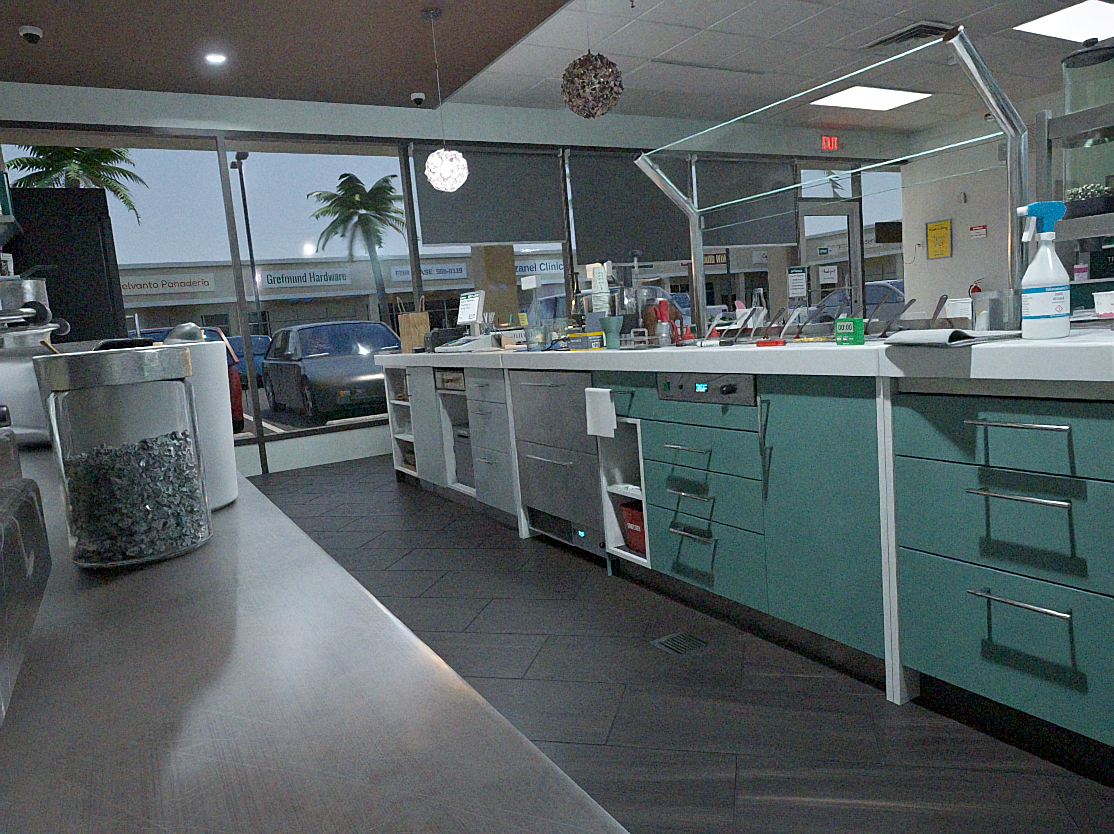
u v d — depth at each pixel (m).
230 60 5.062
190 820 0.165
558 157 7.232
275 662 0.243
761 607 2.245
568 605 2.705
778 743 1.747
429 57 5.323
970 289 9.127
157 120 5.547
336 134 6.180
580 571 3.062
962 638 1.701
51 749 0.201
